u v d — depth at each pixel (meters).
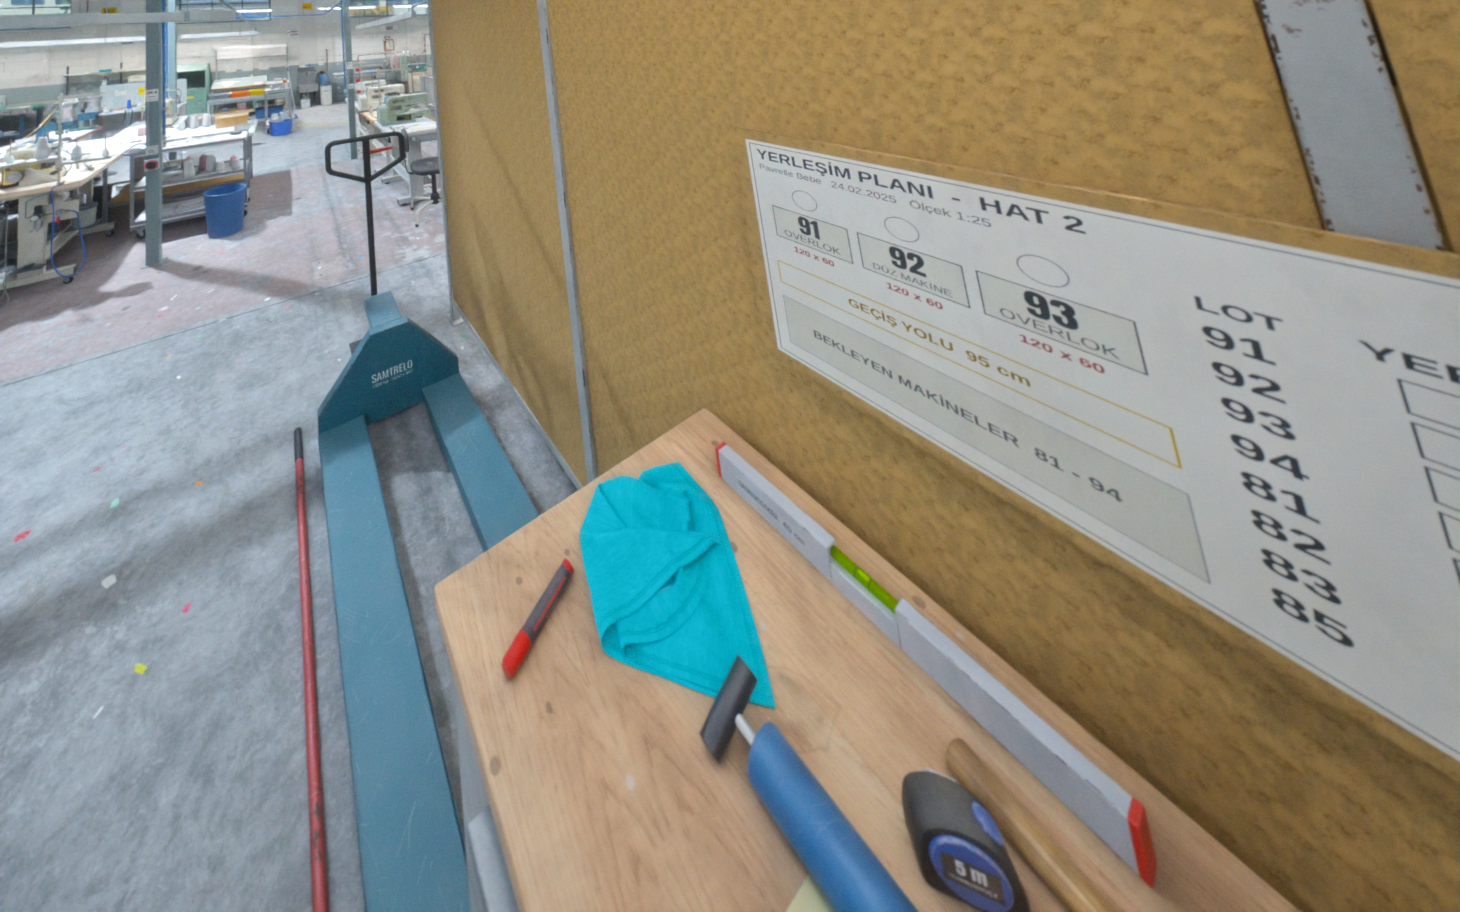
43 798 0.851
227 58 9.824
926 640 0.491
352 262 2.847
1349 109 0.338
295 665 1.012
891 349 0.585
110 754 0.900
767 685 0.490
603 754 0.451
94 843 0.799
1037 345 0.471
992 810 0.398
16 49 8.317
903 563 0.603
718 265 0.848
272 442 1.587
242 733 0.917
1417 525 0.314
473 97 1.900
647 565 0.597
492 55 1.717
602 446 1.182
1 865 0.783
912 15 0.577
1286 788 0.373
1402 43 0.326
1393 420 0.320
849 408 0.656
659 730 0.464
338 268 2.782
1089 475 0.443
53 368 2.038
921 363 0.558
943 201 0.534
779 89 0.734
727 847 0.396
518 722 0.475
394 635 1.003
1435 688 0.311
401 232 3.244
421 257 2.857
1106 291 0.430
